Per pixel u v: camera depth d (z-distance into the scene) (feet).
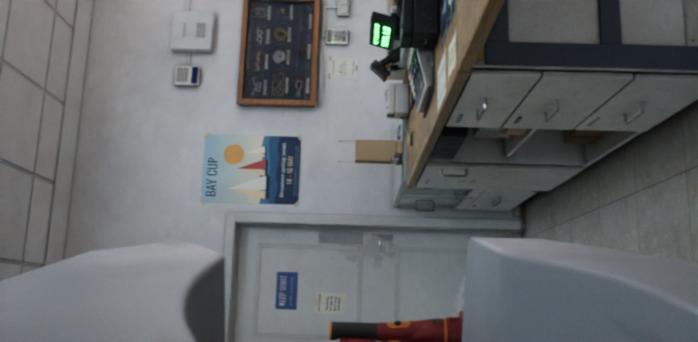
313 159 16.174
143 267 0.240
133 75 16.661
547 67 6.470
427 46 8.265
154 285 0.202
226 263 15.610
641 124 8.028
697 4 6.584
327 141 16.267
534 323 0.257
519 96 7.138
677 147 8.368
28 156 14.499
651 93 6.922
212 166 16.137
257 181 16.054
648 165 9.189
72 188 16.060
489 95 7.134
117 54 16.782
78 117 16.393
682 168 8.225
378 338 10.025
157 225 15.857
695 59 6.445
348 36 16.845
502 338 0.278
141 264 0.249
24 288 0.209
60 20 15.873
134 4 17.069
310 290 15.859
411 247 16.059
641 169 9.413
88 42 16.846
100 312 0.174
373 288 15.859
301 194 15.993
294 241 16.108
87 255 0.294
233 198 15.978
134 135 16.331
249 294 15.848
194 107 16.473
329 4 17.034
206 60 16.733
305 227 16.080
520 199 14.143
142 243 15.768
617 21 6.533
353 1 17.047
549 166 10.618
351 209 15.908
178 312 0.173
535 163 10.553
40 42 14.912
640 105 7.191
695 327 0.180
